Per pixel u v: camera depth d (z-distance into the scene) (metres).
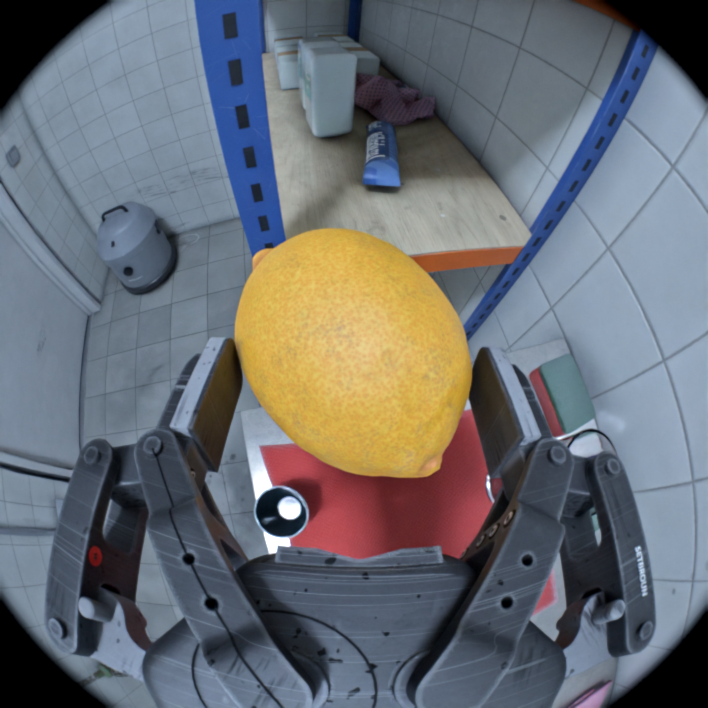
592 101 0.210
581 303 0.361
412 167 0.459
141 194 1.234
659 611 0.161
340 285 0.084
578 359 0.387
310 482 0.318
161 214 1.407
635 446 0.285
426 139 0.504
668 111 0.116
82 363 1.240
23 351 0.776
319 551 0.051
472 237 0.403
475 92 0.414
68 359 1.118
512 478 0.075
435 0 0.339
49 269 0.948
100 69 0.521
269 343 0.088
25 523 0.495
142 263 1.223
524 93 0.311
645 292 0.248
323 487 0.317
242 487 1.115
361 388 0.079
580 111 0.237
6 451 0.567
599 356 0.344
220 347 0.090
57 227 0.931
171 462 0.060
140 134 0.932
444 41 0.407
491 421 0.089
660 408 0.243
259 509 0.257
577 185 0.290
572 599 0.052
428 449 0.087
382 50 0.672
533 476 0.061
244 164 0.209
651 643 0.139
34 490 0.614
